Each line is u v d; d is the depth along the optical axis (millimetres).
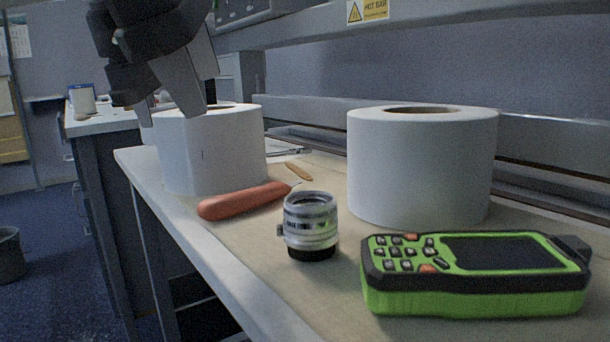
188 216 415
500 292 208
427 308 217
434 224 339
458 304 213
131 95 580
